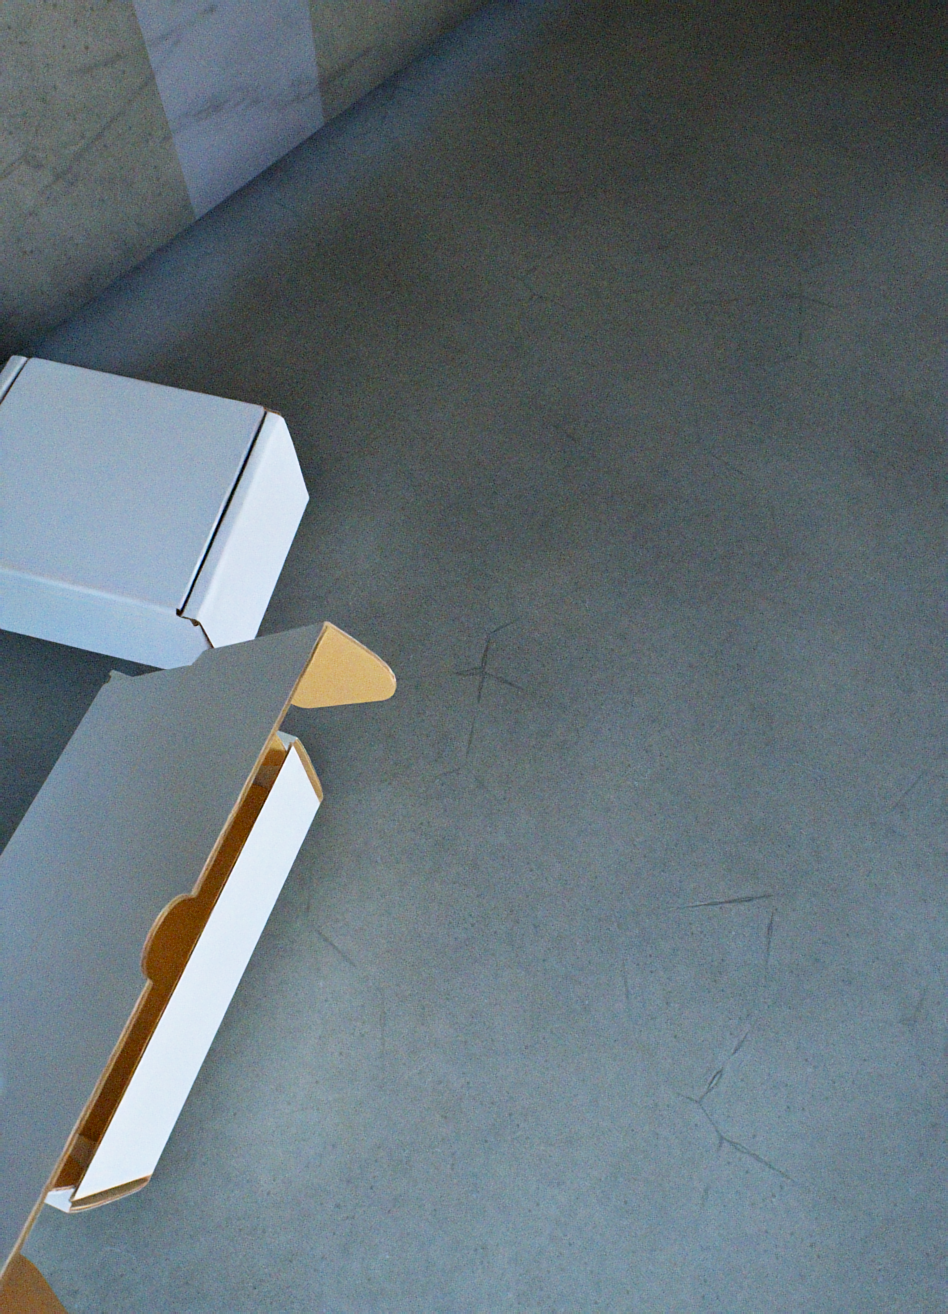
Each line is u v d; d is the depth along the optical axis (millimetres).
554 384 616
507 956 451
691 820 484
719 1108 423
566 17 804
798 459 593
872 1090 428
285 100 683
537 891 466
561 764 496
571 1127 418
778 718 512
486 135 730
